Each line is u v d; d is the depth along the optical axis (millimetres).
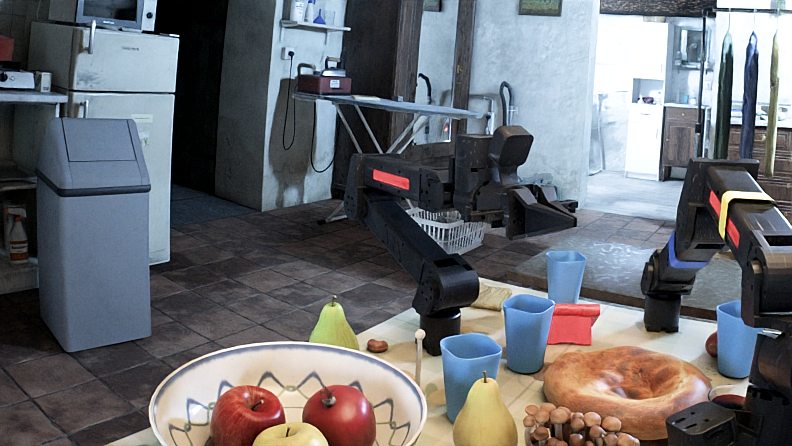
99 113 2338
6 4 2369
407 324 902
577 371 736
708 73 6824
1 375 1390
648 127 6661
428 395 692
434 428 618
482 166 787
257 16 4150
